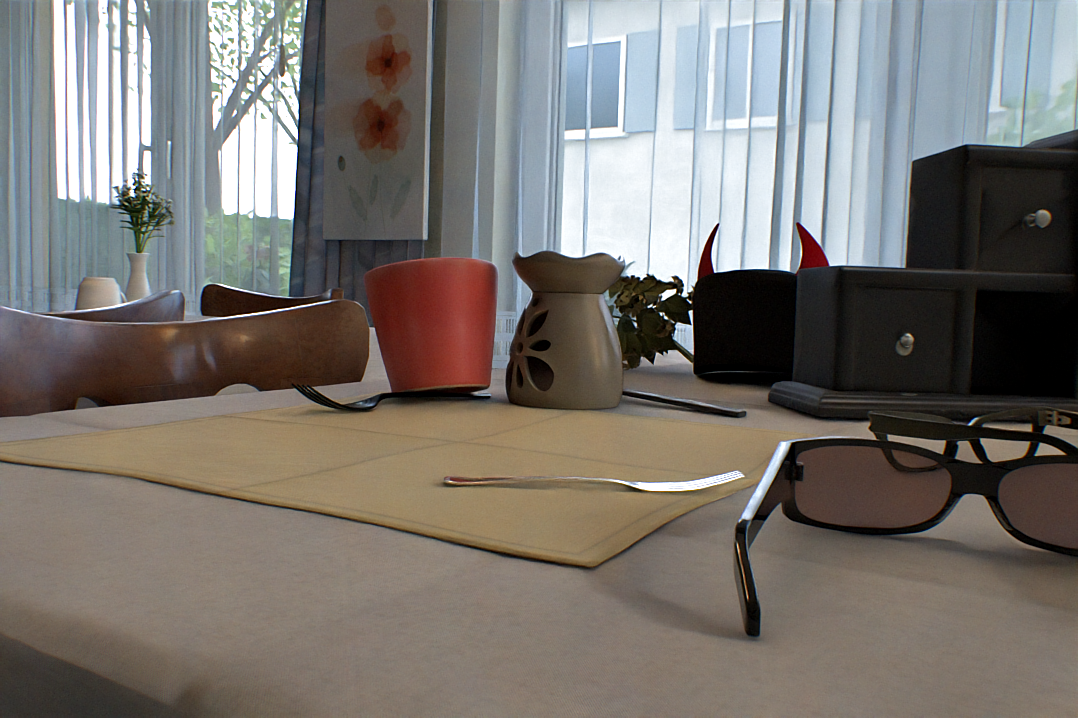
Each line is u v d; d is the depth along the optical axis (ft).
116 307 3.781
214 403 2.346
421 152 8.068
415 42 8.046
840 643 0.868
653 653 0.831
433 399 2.523
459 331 2.374
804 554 1.167
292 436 1.881
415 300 2.354
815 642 0.869
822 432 2.155
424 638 0.850
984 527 1.323
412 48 8.067
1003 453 1.959
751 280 3.119
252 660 0.792
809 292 2.607
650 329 3.486
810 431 2.176
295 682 0.748
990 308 2.641
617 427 2.135
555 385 2.381
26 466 1.533
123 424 1.982
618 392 2.462
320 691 0.734
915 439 2.109
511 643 0.843
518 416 2.262
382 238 8.354
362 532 1.197
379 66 8.277
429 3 7.967
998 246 2.460
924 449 1.232
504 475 1.565
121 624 0.860
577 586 1.012
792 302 3.090
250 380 3.246
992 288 2.457
